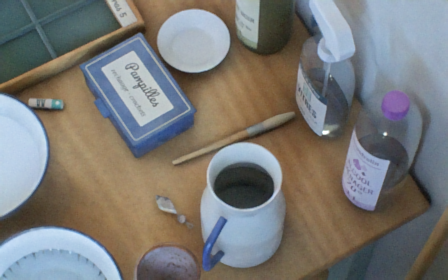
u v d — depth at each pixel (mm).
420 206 1532
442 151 1438
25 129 1532
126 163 1563
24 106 1510
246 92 1613
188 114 1541
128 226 1520
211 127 1588
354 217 1526
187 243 1509
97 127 1588
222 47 1628
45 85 1619
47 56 1628
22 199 1486
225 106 1603
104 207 1533
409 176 1553
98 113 1598
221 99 1608
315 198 1538
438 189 1512
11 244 1425
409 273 1573
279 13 1542
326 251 1504
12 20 1656
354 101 1606
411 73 1412
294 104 1604
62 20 1656
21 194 1489
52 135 1583
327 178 1552
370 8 1434
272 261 1497
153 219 1525
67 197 1540
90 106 1603
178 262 1453
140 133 1528
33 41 1640
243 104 1604
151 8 1678
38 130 1502
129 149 1572
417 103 1440
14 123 1537
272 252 1484
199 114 1597
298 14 1697
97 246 1421
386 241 1825
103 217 1526
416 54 1371
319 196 1540
